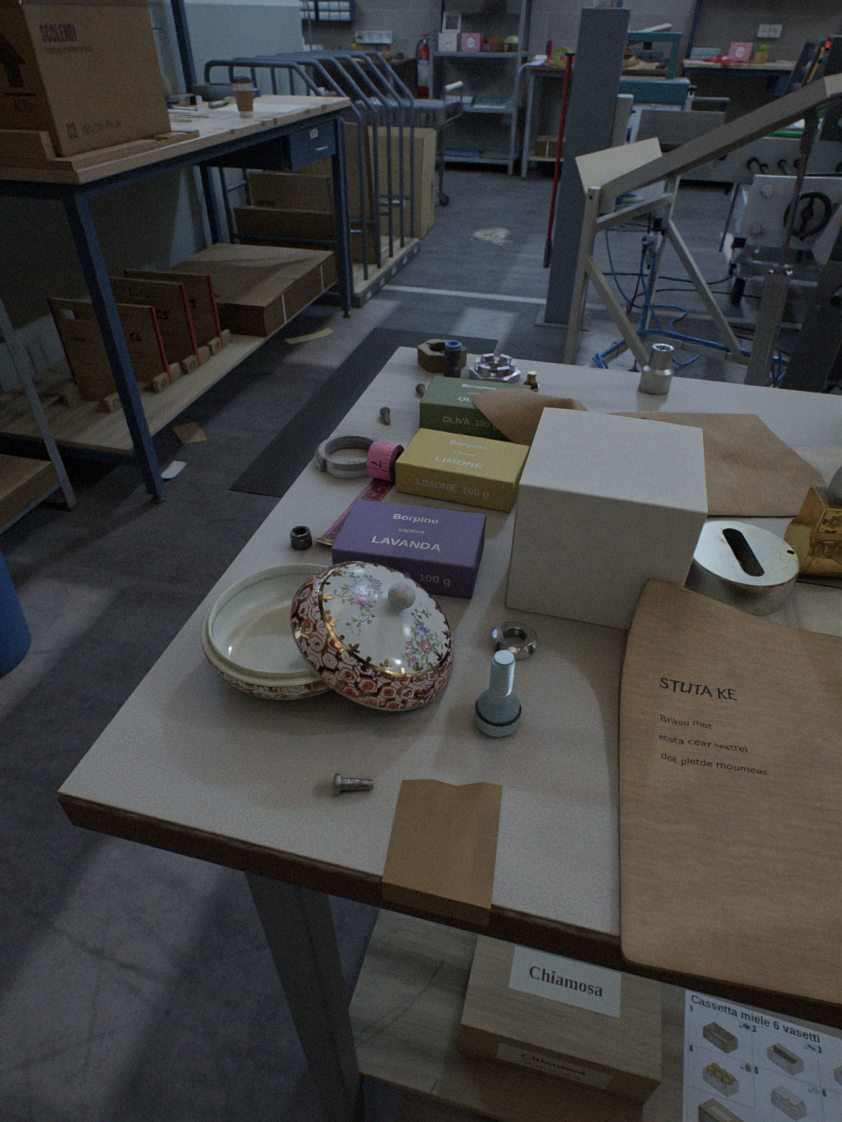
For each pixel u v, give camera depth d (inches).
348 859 12.10
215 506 82.35
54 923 44.78
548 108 252.24
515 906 11.49
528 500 15.10
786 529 18.56
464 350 28.28
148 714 14.51
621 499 14.49
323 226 129.42
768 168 121.65
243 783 13.26
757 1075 32.83
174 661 15.70
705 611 15.64
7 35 54.57
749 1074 32.86
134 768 13.48
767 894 11.53
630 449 16.07
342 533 17.77
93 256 64.61
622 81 178.36
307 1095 37.86
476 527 18.04
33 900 45.91
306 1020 24.46
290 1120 36.99
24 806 51.30
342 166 117.08
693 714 14.33
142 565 73.55
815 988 10.45
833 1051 33.63
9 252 88.11
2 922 44.79
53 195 61.58
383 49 253.36
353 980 42.39
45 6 55.11
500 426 22.67
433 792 13.13
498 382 25.07
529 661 15.82
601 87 106.59
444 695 15.02
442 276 154.59
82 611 67.88
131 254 110.59
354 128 131.59
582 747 14.00
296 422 98.84
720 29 226.94
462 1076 32.69
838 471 16.65
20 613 62.02
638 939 10.97
